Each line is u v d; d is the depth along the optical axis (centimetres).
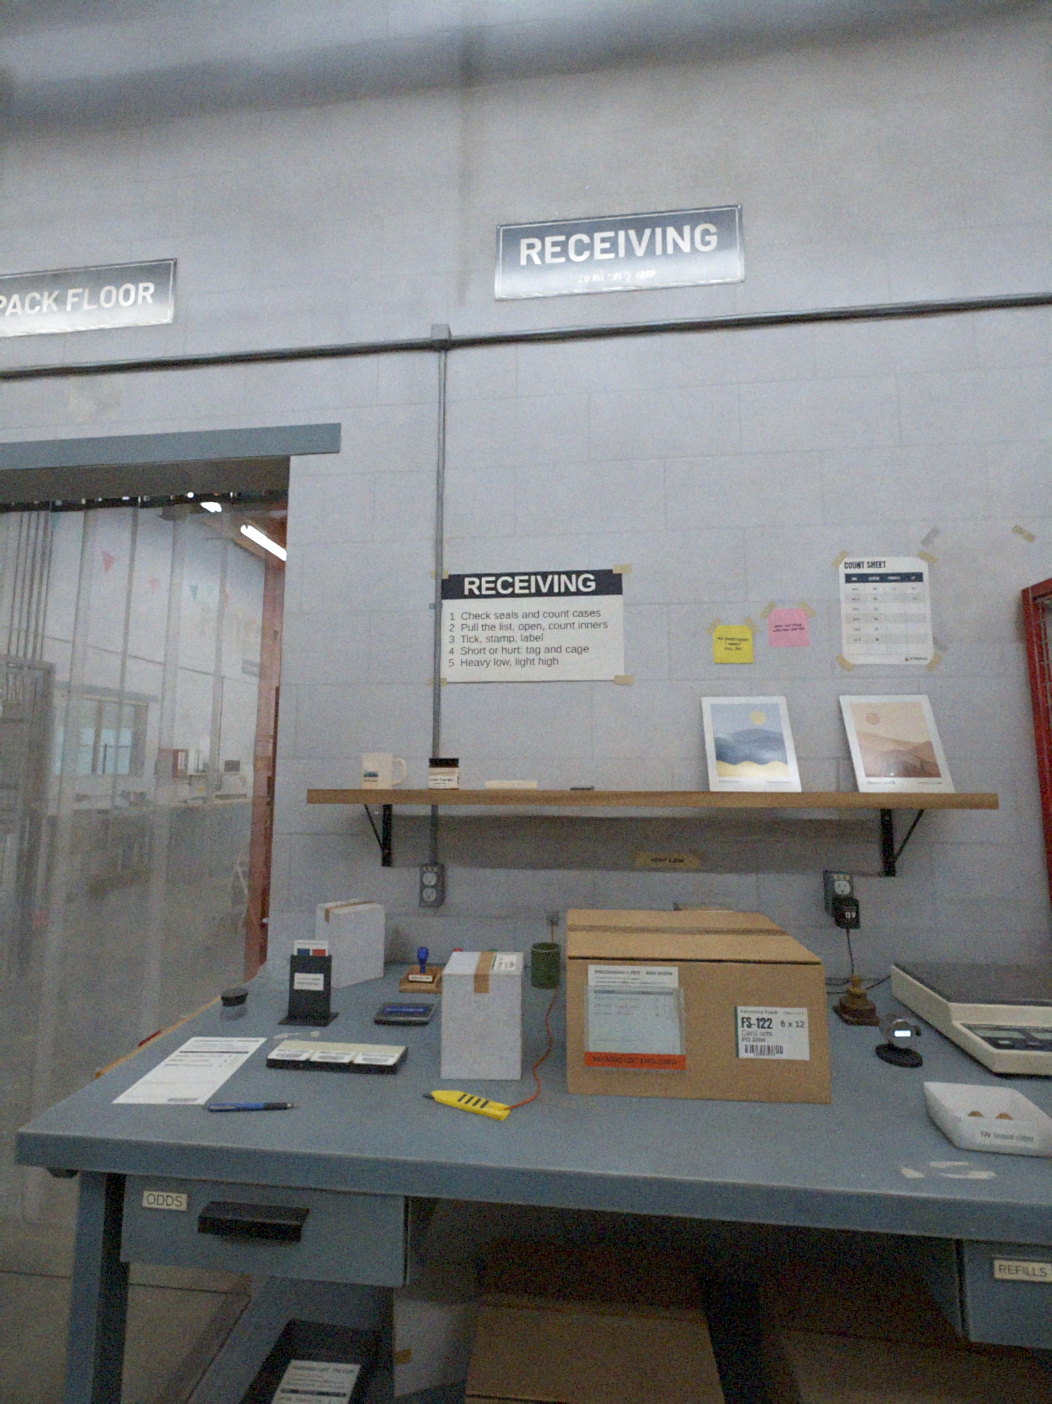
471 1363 96.1
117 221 189.0
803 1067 90.9
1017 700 146.0
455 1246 145.5
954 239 160.4
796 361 161.2
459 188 177.6
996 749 145.3
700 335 164.8
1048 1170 75.6
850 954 136.7
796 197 166.4
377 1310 128.2
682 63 174.6
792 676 152.2
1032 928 140.2
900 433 156.2
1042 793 140.5
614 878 151.2
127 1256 80.8
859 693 150.0
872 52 168.8
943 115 164.6
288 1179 79.0
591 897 151.3
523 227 173.8
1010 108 162.8
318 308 178.1
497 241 174.2
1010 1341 69.4
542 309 170.5
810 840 147.4
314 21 189.6
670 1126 84.6
